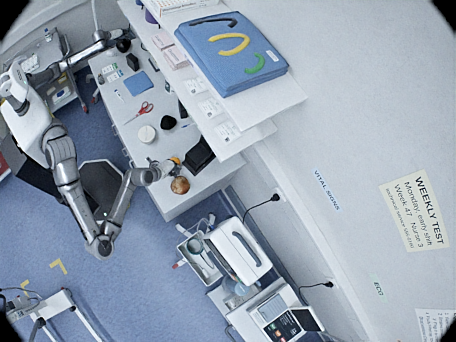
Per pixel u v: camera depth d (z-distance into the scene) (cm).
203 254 151.8
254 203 171.9
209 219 220.2
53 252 174.0
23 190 177.8
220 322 197.4
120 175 186.3
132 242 198.7
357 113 65.9
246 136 100.6
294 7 61.1
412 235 64.4
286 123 98.9
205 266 150.0
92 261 183.9
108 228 84.9
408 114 49.9
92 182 178.6
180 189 126.2
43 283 161.4
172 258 203.9
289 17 65.5
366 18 44.5
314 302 170.5
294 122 94.3
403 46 40.4
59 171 65.9
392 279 81.6
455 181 42.8
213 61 67.7
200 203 222.9
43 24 124.9
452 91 34.0
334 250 113.6
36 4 99.2
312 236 114.3
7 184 172.1
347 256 105.7
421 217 58.5
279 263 185.2
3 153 63.9
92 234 78.0
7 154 64.5
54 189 100.3
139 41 150.2
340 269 113.4
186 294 198.0
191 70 102.9
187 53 73.0
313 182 103.4
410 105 48.0
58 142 65.5
